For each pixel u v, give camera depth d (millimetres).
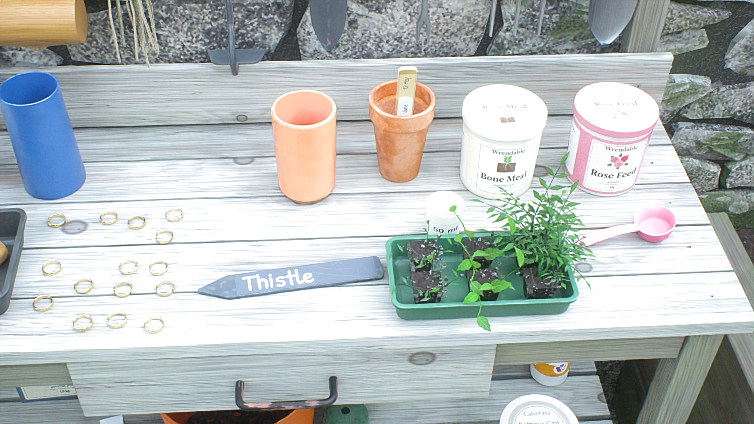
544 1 1152
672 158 1263
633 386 1777
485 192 1185
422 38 1285
